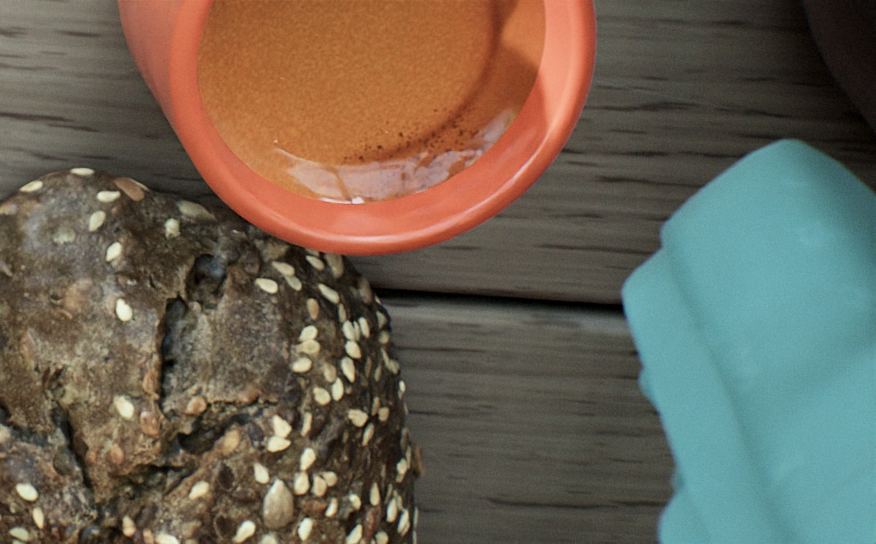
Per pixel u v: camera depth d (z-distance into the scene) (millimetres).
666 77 288
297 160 239
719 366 66
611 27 284
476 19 231
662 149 293
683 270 73
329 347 276
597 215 298
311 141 238
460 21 232
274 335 274
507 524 325
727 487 60
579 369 311
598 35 284
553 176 295
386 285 304
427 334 307
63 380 276
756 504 58
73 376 275
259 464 272
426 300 308
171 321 277
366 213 236
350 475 282
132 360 272
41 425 278
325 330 277
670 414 67
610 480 322
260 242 282
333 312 279
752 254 69
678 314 72
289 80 235
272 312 275
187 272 278
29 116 288
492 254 301
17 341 280
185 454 272
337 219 234
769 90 289
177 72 220
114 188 283
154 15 230
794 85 289
